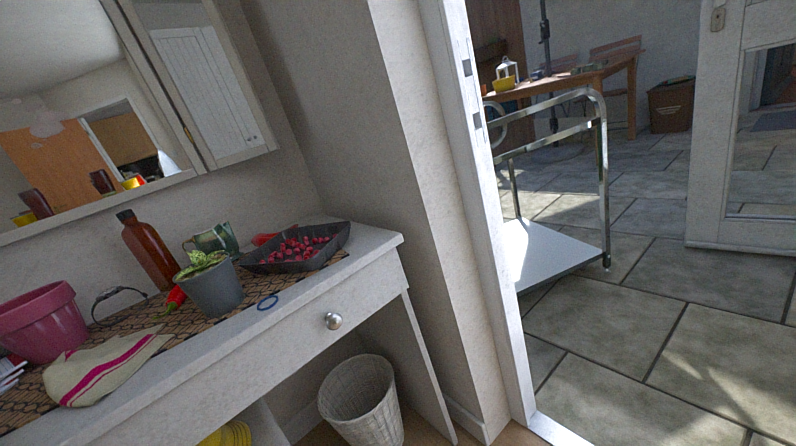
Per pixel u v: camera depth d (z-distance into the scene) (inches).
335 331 25.37
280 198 39.90
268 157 38.31
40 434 17.30
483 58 155.24
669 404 36.08
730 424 32.78
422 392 38.65
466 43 23.46
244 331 20.61
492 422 37.43
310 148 37.78
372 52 22.13
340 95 27.66
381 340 41.50
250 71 35.78
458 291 30.06
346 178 34.25
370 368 43.19
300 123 36.64
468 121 24.17
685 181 78.39
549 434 36.86
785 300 43.07
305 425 46.44
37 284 28.46
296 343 23.54
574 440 35.55
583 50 130.62
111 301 31.69
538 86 103.98
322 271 24.97
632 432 34.74
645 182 84.06
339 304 25.21
